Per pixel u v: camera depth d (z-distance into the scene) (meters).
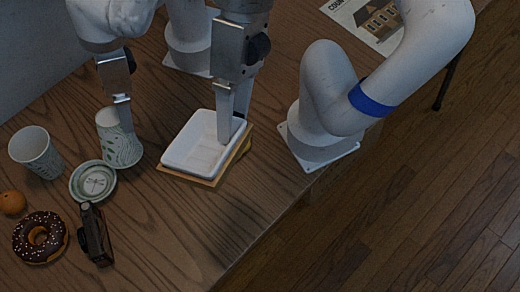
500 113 1.881
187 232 0.932
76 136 1.052
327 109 0.727
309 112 0.867
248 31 0.593
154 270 0.901
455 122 1.874
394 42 1.122
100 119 0.889
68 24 1.070
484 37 2.062
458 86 1.952
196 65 1.087
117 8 0.665
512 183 1.741
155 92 1.096
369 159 1.821
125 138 0.904
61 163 0.995
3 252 0.936
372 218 1.710
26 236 0.912
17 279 0.908
